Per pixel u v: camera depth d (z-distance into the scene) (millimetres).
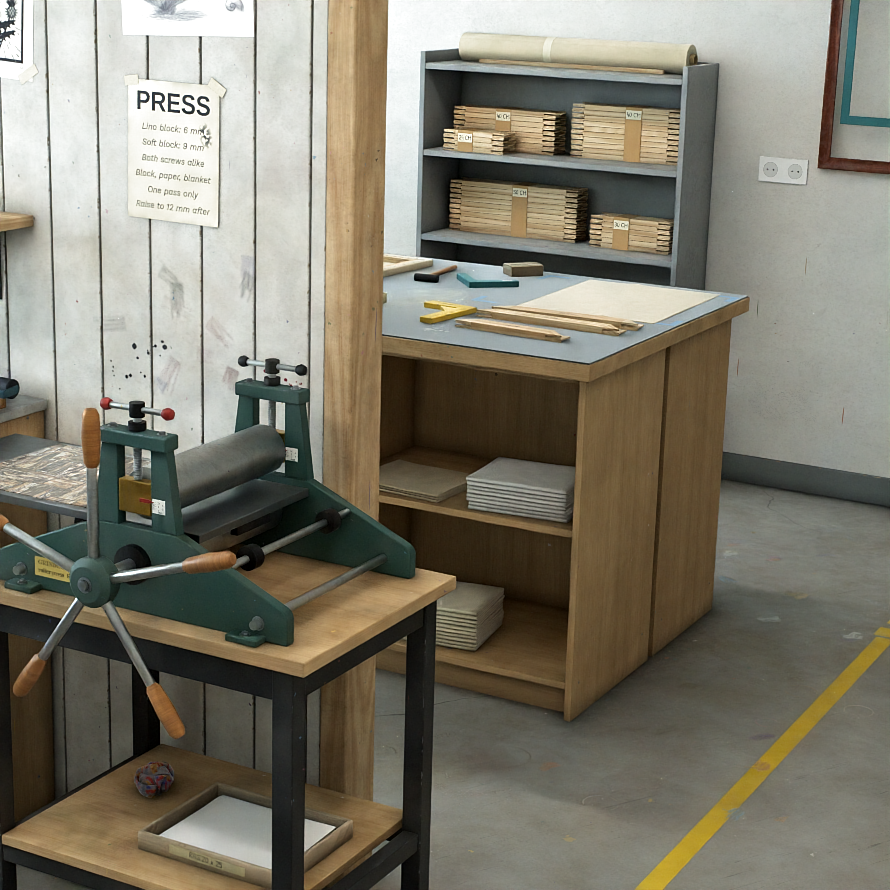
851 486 6438
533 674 4586
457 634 4727
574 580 4466
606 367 4352
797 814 4105
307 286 3453
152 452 3046
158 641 3070
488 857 3874
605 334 4589
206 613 3064
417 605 3242
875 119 6067
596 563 4555
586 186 6678
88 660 3918
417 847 3463
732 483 6620
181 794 3546
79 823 3420
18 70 3670
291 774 3015
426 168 6696
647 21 6447
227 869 3238
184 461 3161
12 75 3680
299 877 3084
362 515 3359
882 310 6266
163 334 3638
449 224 6908
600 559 4573
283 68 3377
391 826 3442
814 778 4285
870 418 6367
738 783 4248
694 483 5078
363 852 3358
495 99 6778
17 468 3440
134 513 3197
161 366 3657
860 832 4029
